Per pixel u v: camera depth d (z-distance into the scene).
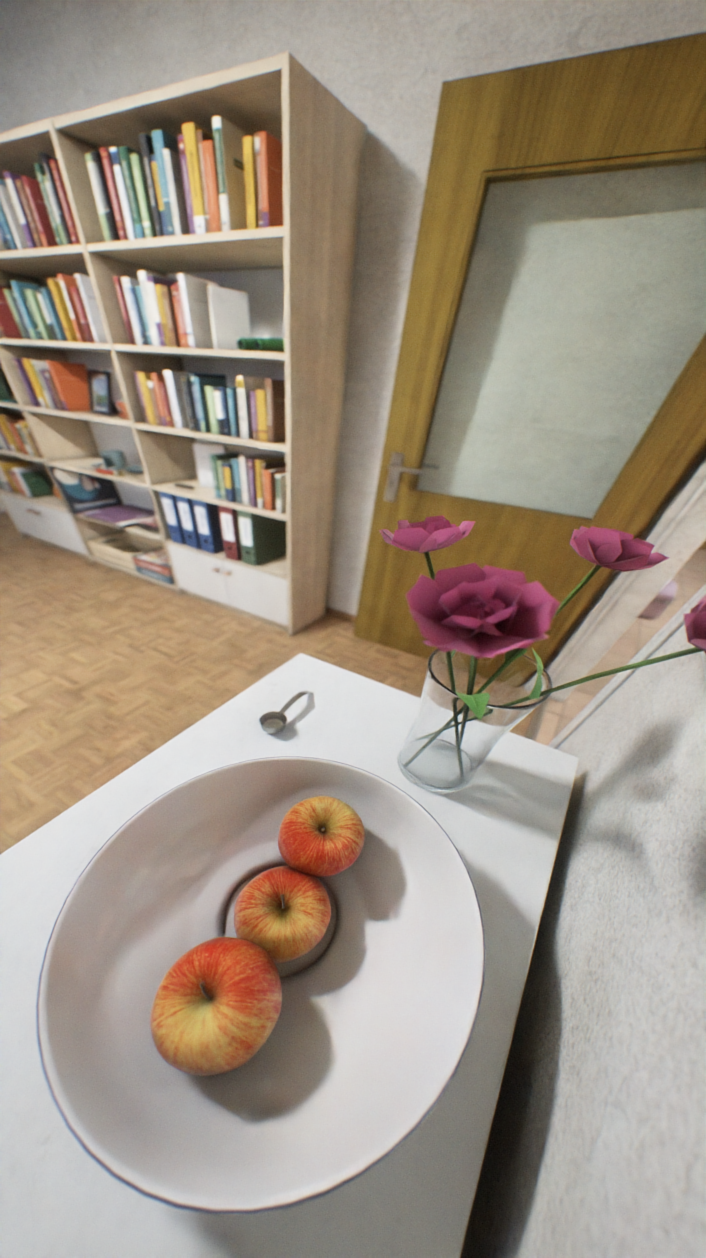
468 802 0.463
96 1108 0.209
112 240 1.248
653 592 1.300
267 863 0.376
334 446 1.562
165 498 1.866
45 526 2.625
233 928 0.336
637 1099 0.200
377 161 1.053
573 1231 0.192
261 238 1.031
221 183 1.022
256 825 0.392
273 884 0.316
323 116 0.916
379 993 0.287
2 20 1.257
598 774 0.498
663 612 2.612
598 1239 0.179
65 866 0.374
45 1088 0.259
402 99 0.967
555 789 0.486
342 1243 0.220
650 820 0.332
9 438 2.231
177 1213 0.224
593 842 0.405
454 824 0.438
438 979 0.281
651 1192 0.170
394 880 0.353
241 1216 0.225
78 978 0.261
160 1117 0.219
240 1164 0.202
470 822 0.441
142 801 0.436
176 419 1.579
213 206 1.060
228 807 0.391
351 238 1.144
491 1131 0.292
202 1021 0.229
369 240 1.162
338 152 0.987
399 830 0.375
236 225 1.089
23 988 0.300
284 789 0.408
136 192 1.141
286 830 0.333
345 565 1.988
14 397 2.334
